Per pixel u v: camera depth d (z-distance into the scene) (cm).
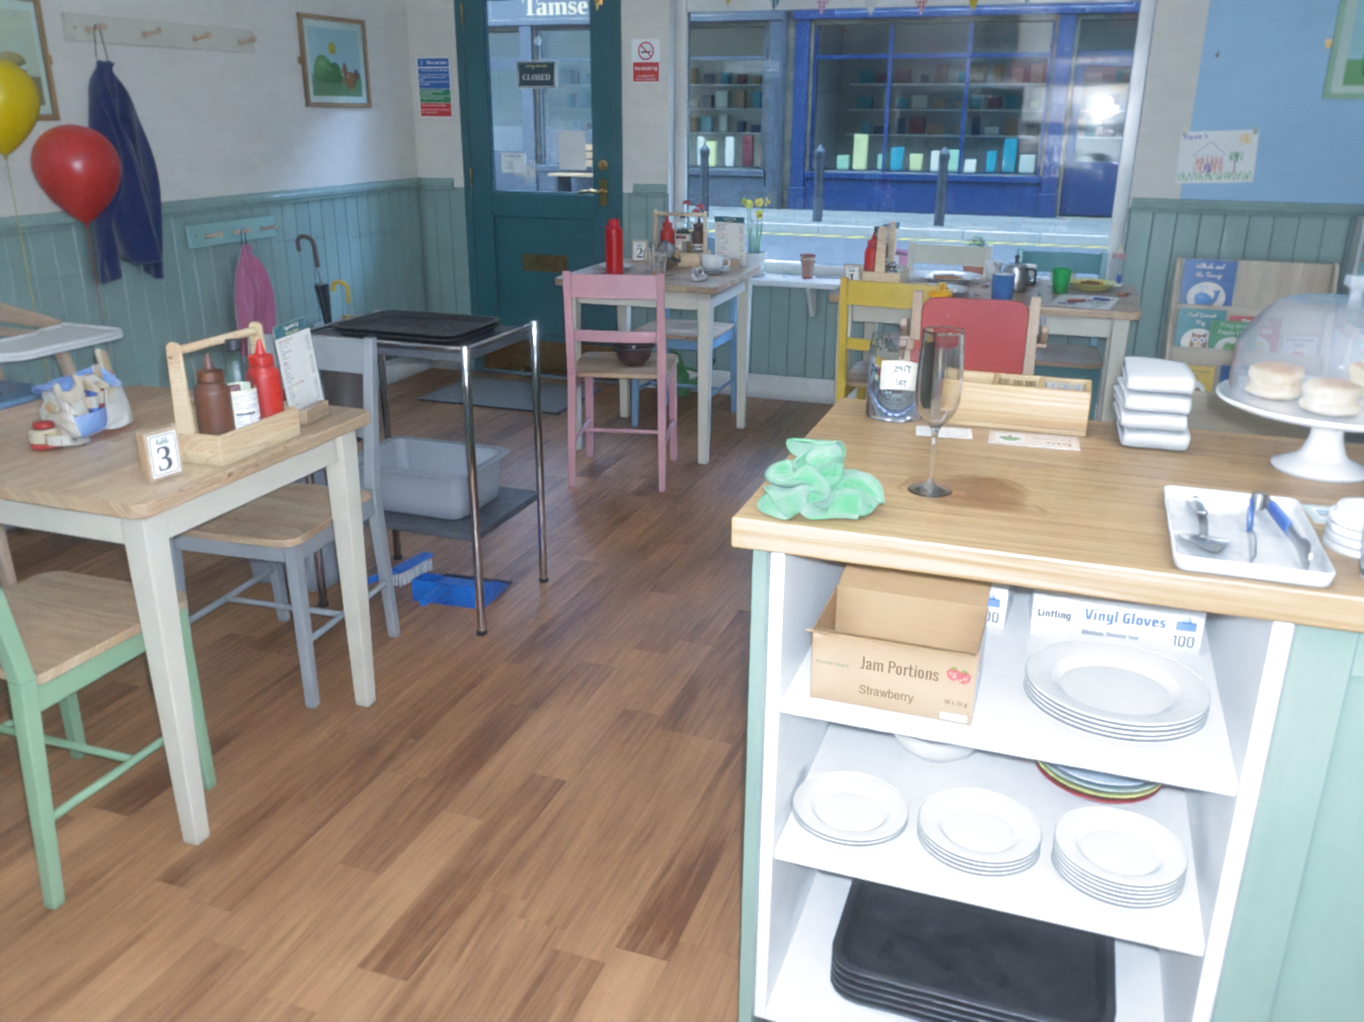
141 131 401.9
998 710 147.8
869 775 169.7
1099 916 144.9
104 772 245.5
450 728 263.6
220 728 263.1
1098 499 143.9
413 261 603.2
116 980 187.0
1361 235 444.7
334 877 212.4
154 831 225.6
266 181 488.2
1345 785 125.5
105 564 357.1
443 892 208.4
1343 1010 134.0
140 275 428.8
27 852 219.0
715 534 385.0
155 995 183.9
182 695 211.1
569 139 564.1
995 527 134.0
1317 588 117.3
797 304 548.1
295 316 517.1
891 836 156.6
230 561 360.0
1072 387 172.4
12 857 217.5
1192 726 137.4
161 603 202.9
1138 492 146.6
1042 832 161.8
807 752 173.5
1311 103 449.1
